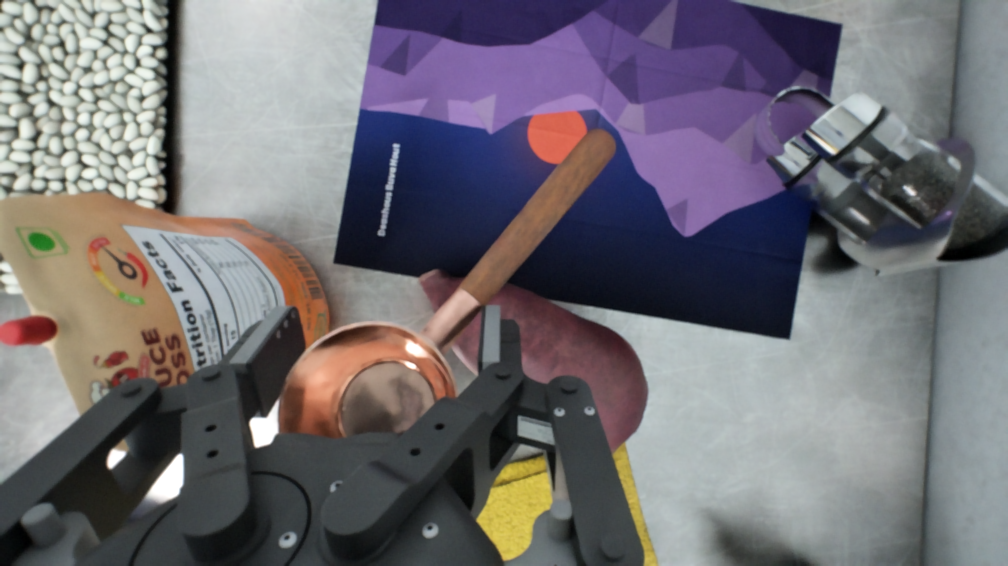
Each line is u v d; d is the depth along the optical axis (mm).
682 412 370
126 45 326
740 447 373
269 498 108
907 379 383
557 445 122
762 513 375
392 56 354
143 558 97
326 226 351
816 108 335
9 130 318
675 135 369
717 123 371
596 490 109
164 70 335
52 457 118
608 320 366
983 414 351
